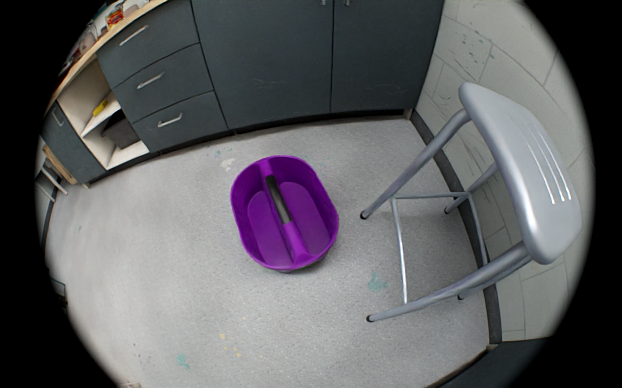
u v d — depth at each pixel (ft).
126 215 2.551
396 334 1.797
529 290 1.029
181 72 1.903
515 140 0.551
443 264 2.198
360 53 2.252
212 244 2.395
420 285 2.092
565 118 0.540
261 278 2.200
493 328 1.451
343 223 2.549
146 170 3.055
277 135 3.322
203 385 1.312
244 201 2.540
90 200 2.690
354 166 2.985
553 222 0.344
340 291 2.123
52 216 2.255
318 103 2.903
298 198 2.718
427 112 2.948
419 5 1.538
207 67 2.015
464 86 0.742
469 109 0.700
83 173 2.341
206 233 2.469
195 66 1.915
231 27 1.635
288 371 1.591
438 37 1.959
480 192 2.074
